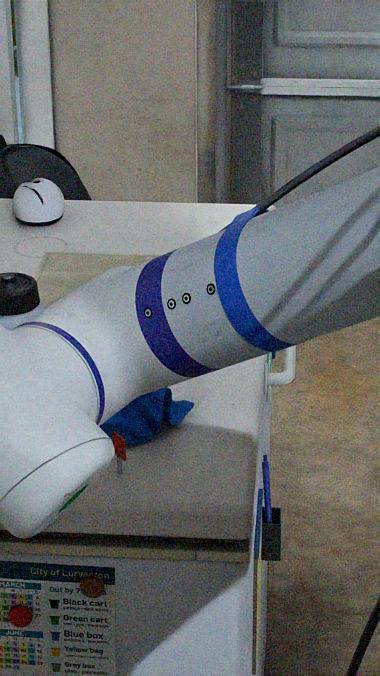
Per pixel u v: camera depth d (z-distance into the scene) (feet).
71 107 13.683
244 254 3.462
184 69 13.435
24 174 8.337
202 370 3.705
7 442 3.430
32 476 3.420
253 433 5.675
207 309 3.533
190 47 13.340
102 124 13.731
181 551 5.304
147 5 13.203
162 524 5.256
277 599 9.449
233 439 5.626
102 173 13.946
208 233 7.437
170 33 13.298
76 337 3.675
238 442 5.605
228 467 5.446
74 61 13.486
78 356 3.641
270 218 3.469
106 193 14.032
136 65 13.455
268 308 3.441
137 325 3.672
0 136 8.496
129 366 3.730
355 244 3.255
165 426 5.717
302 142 13.617
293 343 3.554
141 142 13.778
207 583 5.362
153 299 3.638
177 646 5.499
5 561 5.389
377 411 11.609
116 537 5.349
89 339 3.693
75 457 3.443
